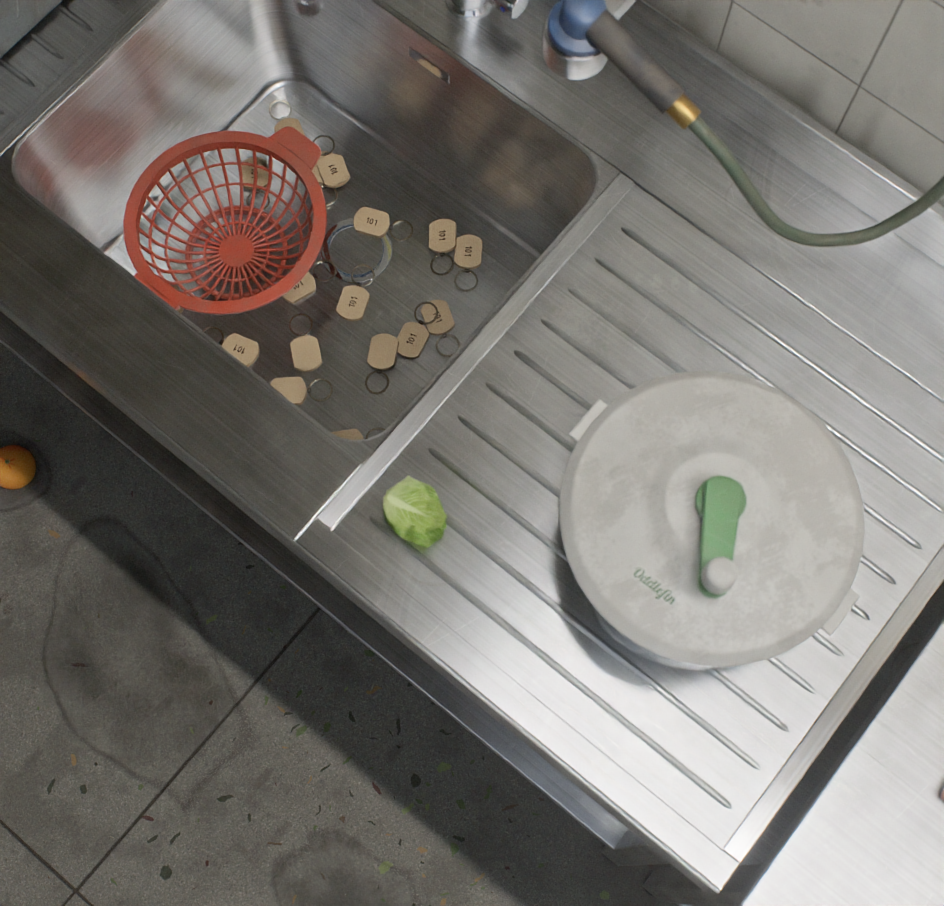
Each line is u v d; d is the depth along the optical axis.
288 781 2.089
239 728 2.112
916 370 1.340
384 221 1.677
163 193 1.623
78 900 2.032
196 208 1.659
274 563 1.969
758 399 1.160
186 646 2.151
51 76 1.436
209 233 1.661
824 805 1.212
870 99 1.270
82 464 2.241
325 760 2.099
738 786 1.219
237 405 1.322
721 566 1.034
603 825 1.861
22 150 1.416
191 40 1.542
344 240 1.676
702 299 1.365
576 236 1.382
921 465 1.313
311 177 1.594
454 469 1.305
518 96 1.431
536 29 1.456
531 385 1.335
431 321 1.635
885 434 1.323
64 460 2.243
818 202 1.396
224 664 2.143
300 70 1.720
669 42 1.387
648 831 1.205
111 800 2.077
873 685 1.923
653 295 1.366
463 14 1.454
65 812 2.071
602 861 2.057
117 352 1.338
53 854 2.052
